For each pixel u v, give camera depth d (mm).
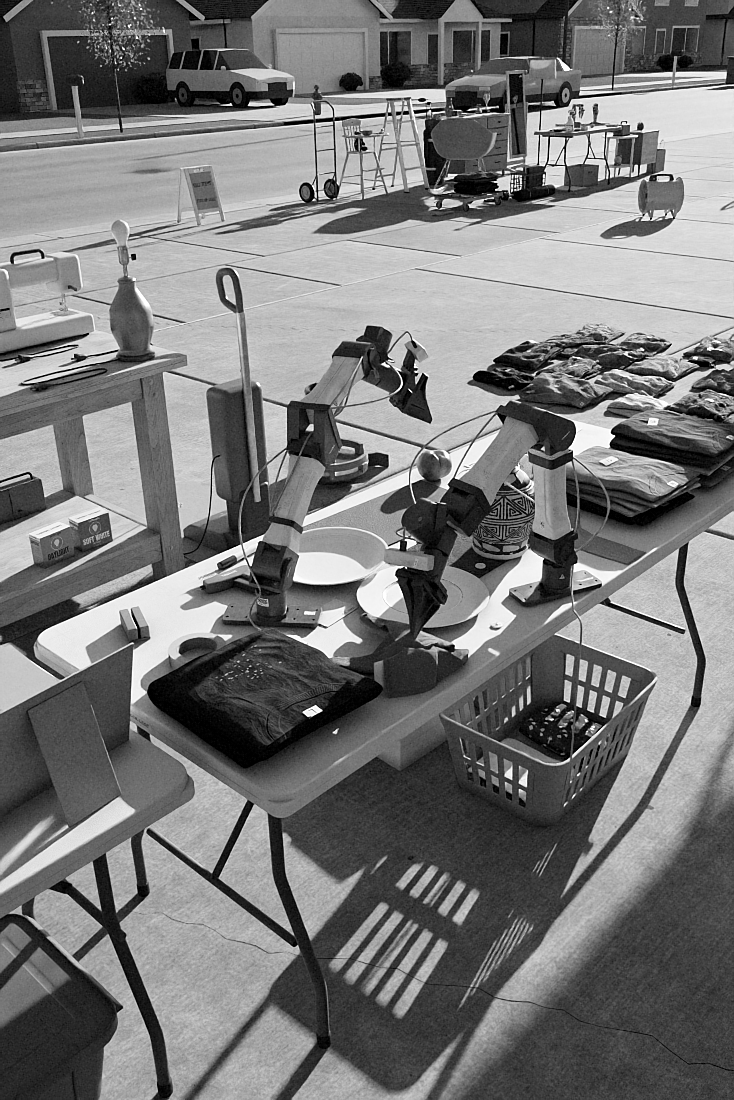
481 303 7887
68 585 3518
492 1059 2023
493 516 2263
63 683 1549
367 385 6052
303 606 2144
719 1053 2024
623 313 7497
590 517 2541
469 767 2831
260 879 2476
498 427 5355
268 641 1915
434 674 1876
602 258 9398
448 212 12014
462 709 2770
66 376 3320
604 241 10187
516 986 2178
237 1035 2086
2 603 3348
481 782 2754
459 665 1919
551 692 3051
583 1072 1993
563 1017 2107
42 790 1639
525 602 2139
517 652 2031
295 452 2122
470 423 5407
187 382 6188
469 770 2758
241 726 1686
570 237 10437
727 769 2808
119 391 3444
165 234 11182
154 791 1638
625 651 3360
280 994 2174
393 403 2353
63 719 1556
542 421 1921
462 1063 2017
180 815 2689
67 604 3731
